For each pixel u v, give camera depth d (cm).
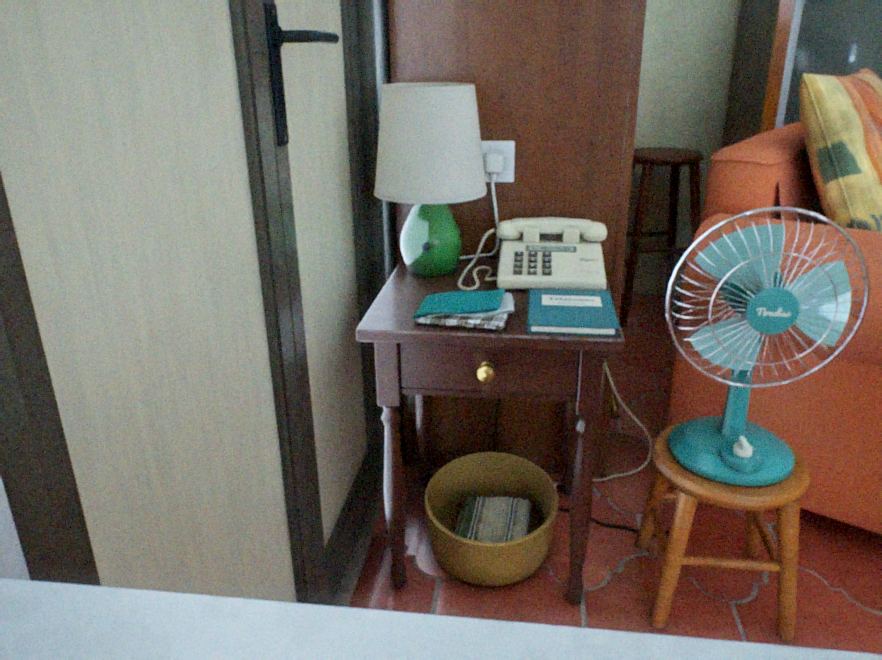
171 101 71.5
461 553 135.3
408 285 135.5
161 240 70.5
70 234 56.7
